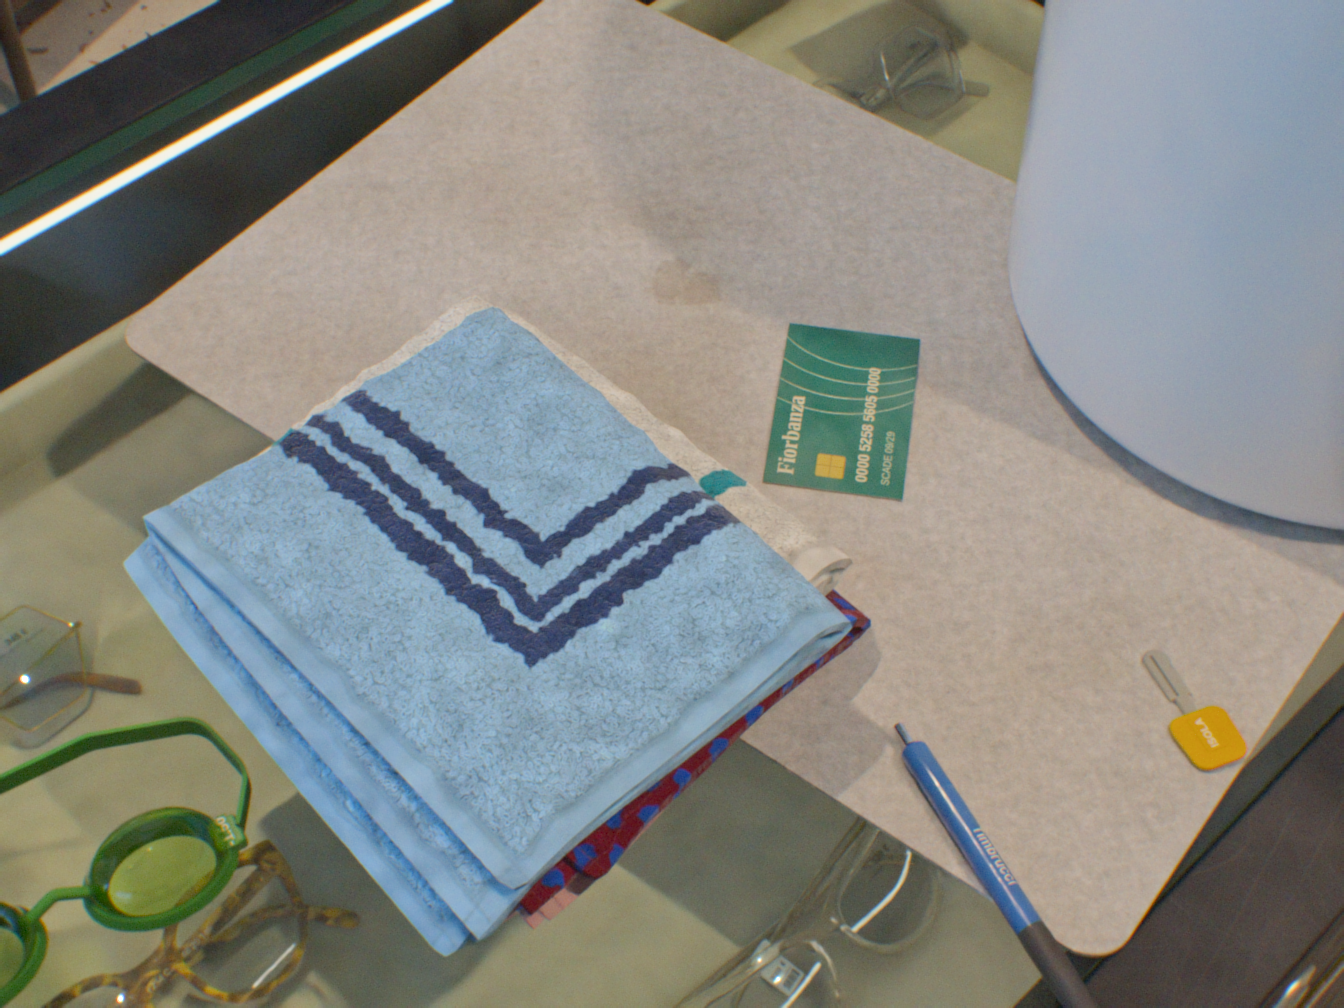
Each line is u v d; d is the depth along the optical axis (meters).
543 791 0.601
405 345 0.737
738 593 0.643
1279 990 0.634
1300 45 0.578
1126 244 0.682
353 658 0.631
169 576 0.666
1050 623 0.709
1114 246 0.689
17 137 0.871
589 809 0.599
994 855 0.639
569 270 0.820
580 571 0.650
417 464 0.678
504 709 0.617
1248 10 0.583
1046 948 0.618
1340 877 0.649
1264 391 0.680
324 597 0.644
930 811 0.660
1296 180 0.611
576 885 0.636
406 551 0.656
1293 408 0.679
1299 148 0.602
